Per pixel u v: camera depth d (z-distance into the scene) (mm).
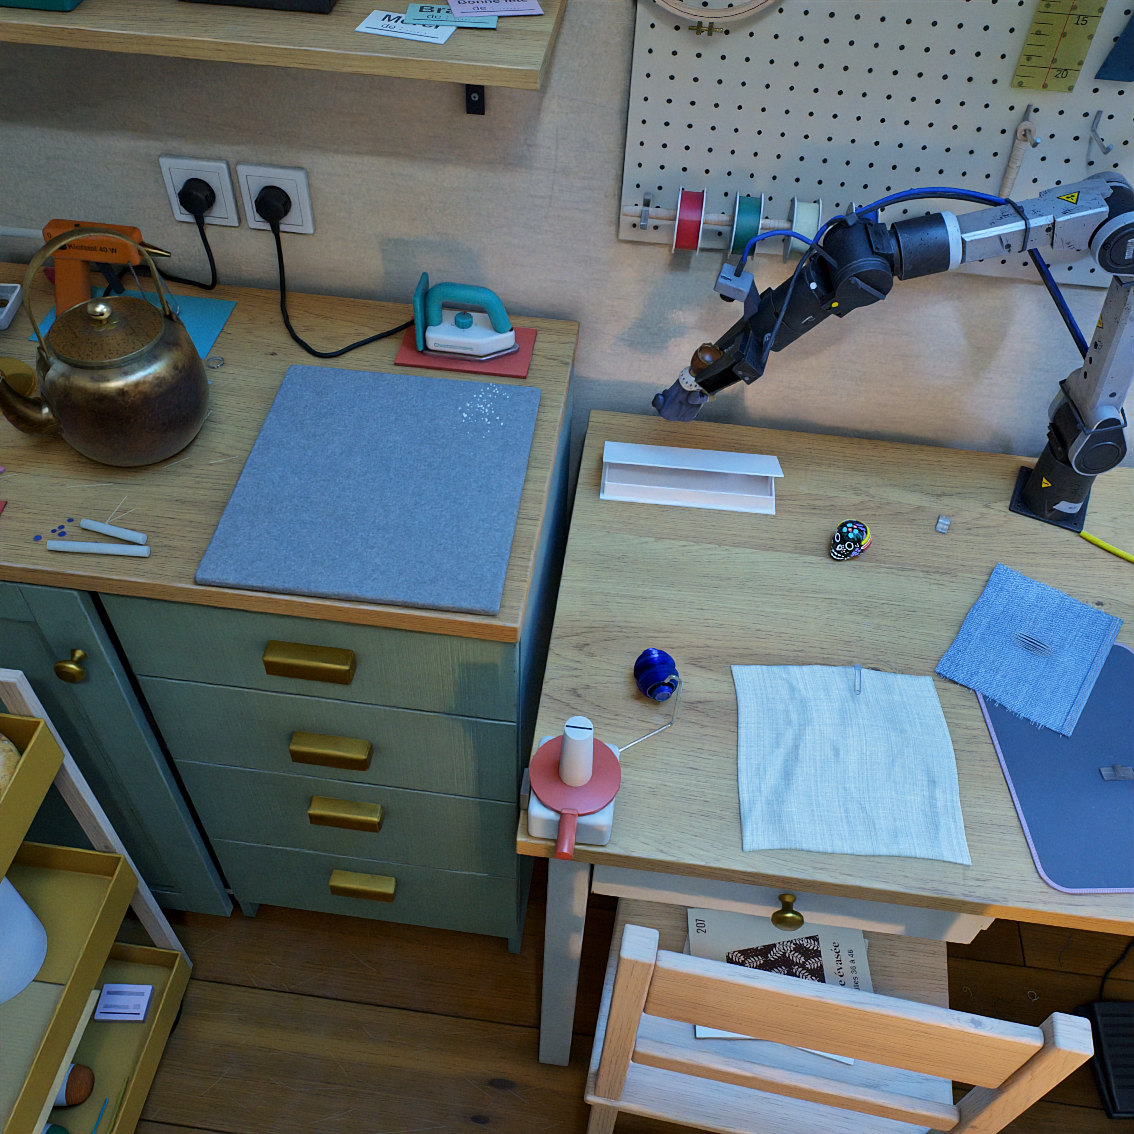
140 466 1160
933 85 1096
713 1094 1176
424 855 1469
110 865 1341
